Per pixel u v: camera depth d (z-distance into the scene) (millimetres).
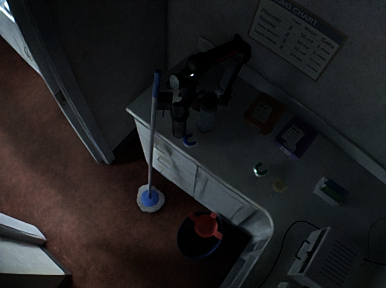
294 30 1132
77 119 1390
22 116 1849
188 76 953
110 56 1260
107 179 1938
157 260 1840
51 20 753
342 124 1441
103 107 1497
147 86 1834
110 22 1087
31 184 1702
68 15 830
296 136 1507
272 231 1270
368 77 1125
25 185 1680
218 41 1437
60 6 761
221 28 1347
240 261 1899
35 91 1968
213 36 1424
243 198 1393
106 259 1720
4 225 1091
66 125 1971
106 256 1728
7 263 893
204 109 1149
